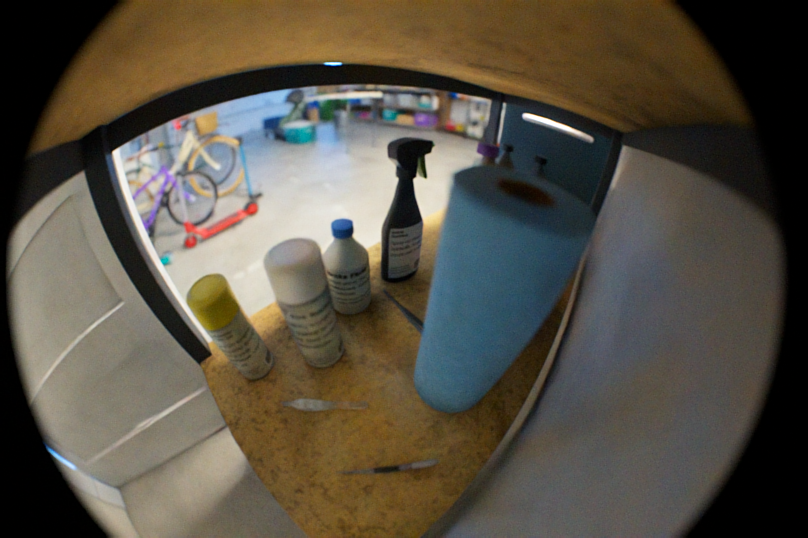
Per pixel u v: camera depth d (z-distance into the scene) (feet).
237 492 1.474
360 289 1.257
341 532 0.536
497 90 1.879
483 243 0.435
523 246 0.389
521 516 0.334
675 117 0.221
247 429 0.814
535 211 0.406
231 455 1.795
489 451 0.813
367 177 7.782
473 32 0.341
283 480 0.674
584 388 0.595
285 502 0.600
